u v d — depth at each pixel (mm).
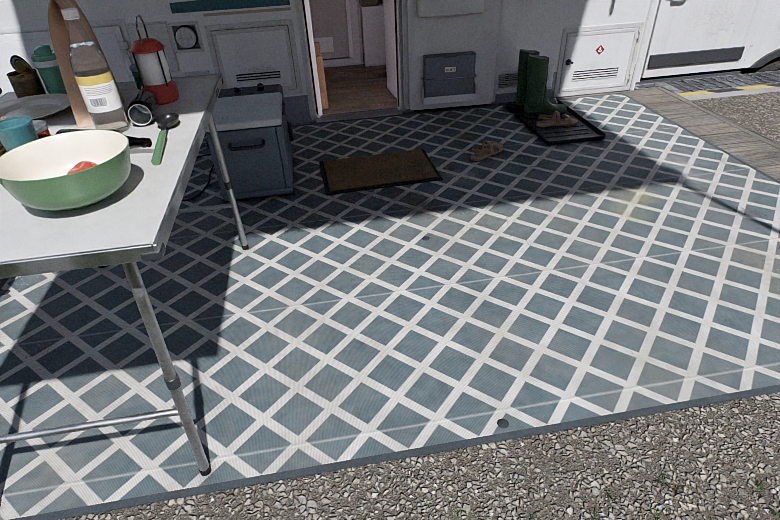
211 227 2304
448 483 1260
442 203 2396
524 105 3203
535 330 1680
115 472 1319
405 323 1734
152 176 1113
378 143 3013
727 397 1431
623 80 3591
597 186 2469
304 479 1285
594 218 2232
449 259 2027
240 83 3173
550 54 3404
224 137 2292
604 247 2050
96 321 1808
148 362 1634
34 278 2038
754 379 1479
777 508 1177
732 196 2338
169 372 1123
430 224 2248
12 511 1244
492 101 3472
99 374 1601
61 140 1071
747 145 2789
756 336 1617
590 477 1258
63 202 931
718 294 1789
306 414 1443
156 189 1061
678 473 1257
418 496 1236
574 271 1930
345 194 2509
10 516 1234
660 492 1219
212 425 1426
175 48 3001
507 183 2533
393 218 2303
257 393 1512
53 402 1516
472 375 1535
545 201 2372
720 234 2091
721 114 3171
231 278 1983
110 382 1571
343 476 1287
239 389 1528
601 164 2663
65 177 900
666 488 1227
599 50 3437
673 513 1177
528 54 3126
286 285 1933
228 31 2994
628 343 1615
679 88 3633
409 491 1247
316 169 2756
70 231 935
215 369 1598
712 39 3669
